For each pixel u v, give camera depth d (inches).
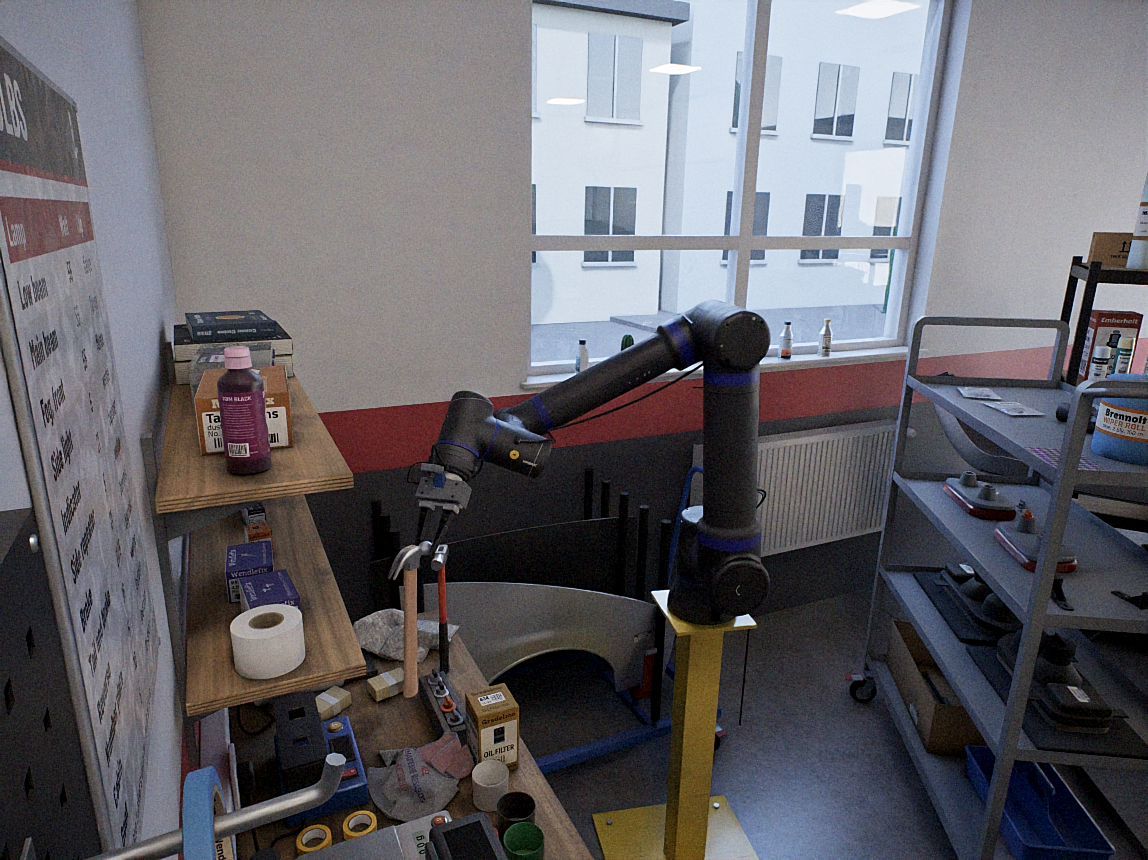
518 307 112.48
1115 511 136.93
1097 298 173.34
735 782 107.50
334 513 108.58
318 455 40.65
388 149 98.80
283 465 38.96
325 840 51.78
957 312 154.27
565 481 124.12
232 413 36.42
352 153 97.04
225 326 57.38
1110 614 75.65
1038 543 85.27
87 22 35.20
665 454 131.56
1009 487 111.45
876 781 108.18
